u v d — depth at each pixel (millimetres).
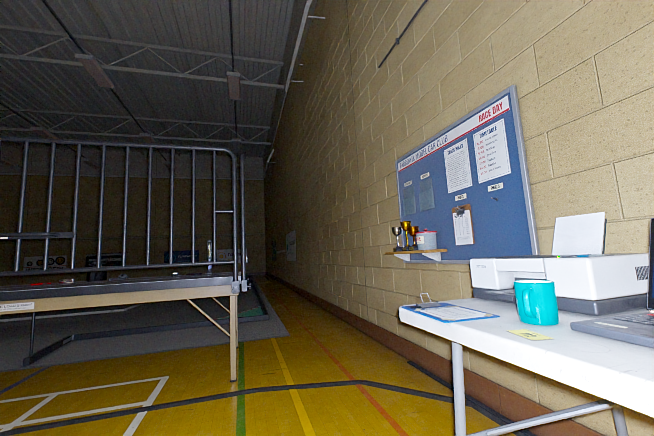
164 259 16368
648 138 1025
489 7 1666
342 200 4141
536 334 597
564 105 1288
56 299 2014
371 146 3196
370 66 3191
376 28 3045
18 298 1935
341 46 4086
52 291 1990
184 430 1624
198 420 1720
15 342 3842
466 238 1825
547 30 1355
